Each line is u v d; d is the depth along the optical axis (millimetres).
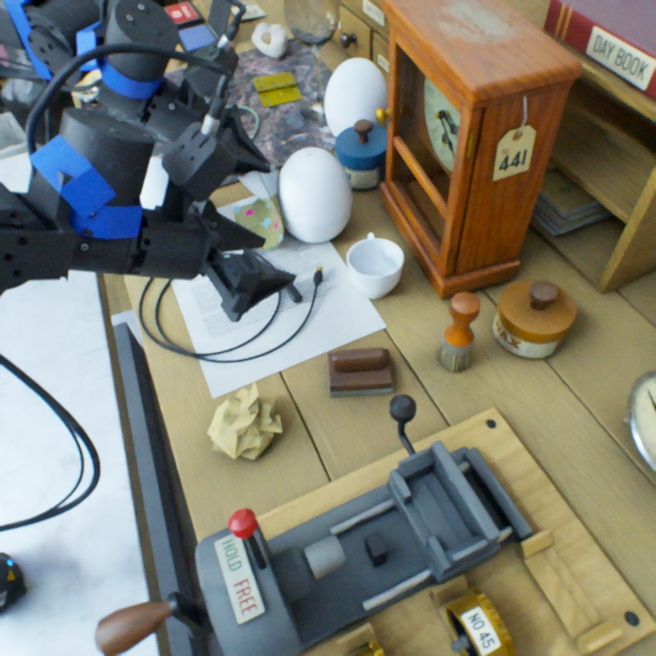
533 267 640
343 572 426
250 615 310
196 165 398
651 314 585
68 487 622
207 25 1097
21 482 630
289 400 553
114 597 545
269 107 902
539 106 452
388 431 523
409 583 408
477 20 477
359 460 507
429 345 582
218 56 512
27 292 823
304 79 950
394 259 625
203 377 579
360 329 602
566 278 626
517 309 544
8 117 1917
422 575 411
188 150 410
